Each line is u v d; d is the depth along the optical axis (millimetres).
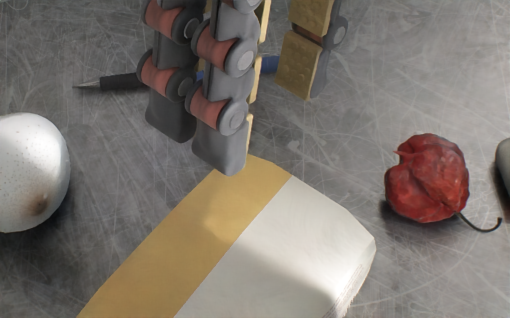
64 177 574
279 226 508
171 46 382
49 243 596
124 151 621
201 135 390
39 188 557
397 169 559
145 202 602
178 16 371
